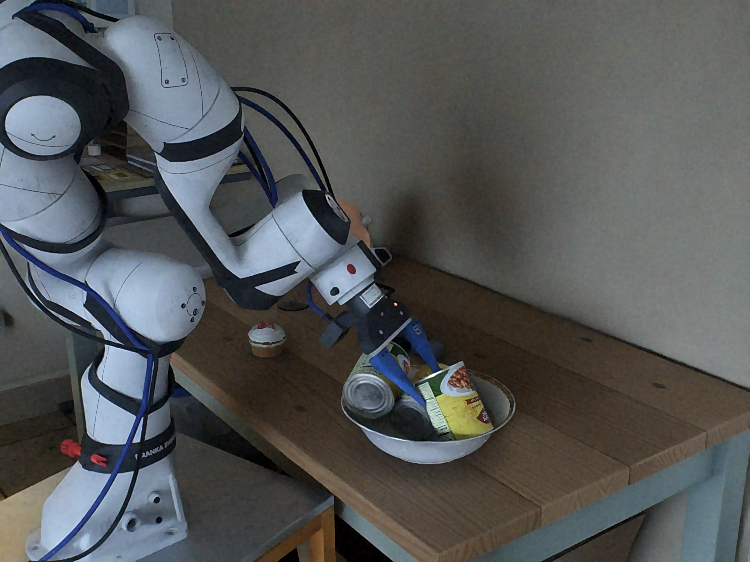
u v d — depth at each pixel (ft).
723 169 4.839
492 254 6.491
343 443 4.409
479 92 6.272
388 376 4.066
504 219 6.317
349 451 4.335
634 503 4.470
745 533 5.181
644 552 5.850
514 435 4.464
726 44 4.683
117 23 3.087
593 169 5.573
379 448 4.212
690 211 5.060
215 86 3.227
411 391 4.102
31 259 3.410
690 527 5.026
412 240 7.246
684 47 4.888
